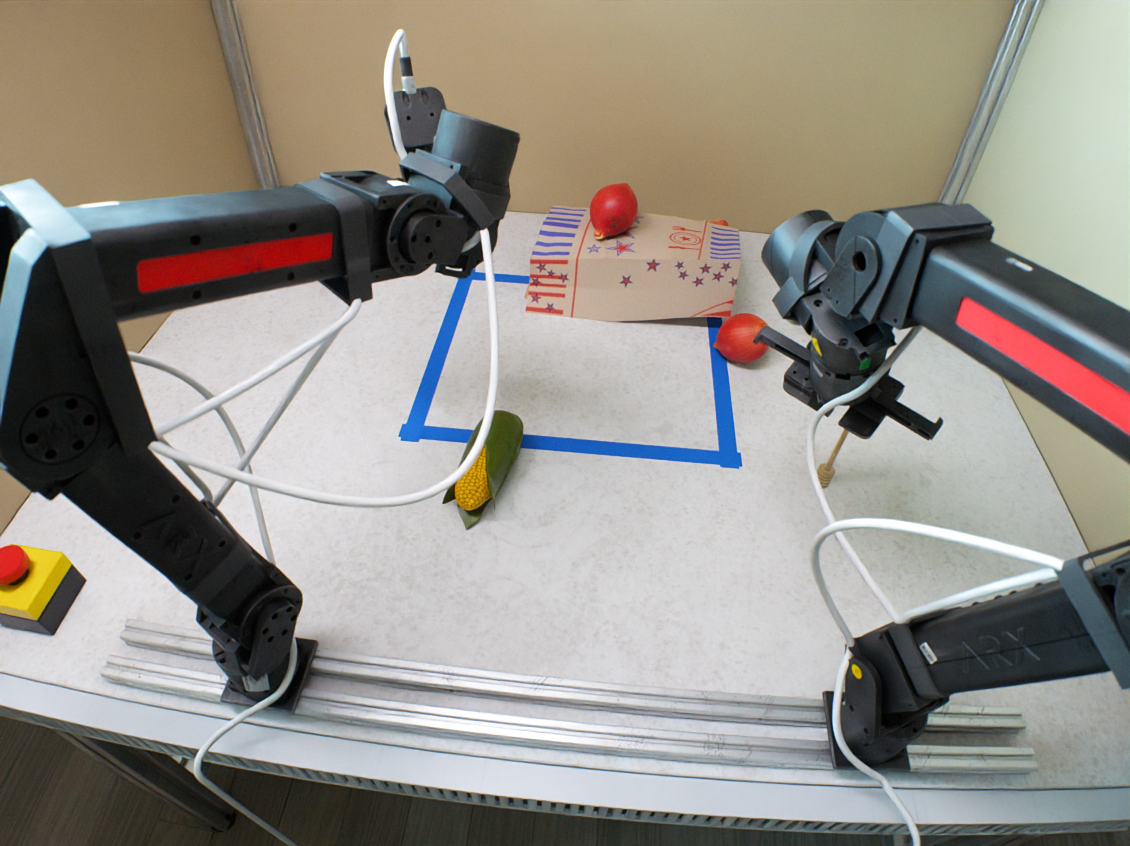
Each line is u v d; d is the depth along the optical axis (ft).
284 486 1.199
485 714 1.857
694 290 3.134
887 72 3.236
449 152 1.572
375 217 1.389
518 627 2.126
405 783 1.782
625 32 3.244
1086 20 2.509
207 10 3.155
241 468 1.523
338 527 2.367
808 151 3.588
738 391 2.959
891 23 3.066
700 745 1.825
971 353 1.145
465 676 1.944
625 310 3.243
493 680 1.941
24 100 2.146
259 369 2.944
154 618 2.072
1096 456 2.404
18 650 1.949
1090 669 1.023
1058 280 1.066
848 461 2.686
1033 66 2.911
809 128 3.496
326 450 2.622
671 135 3.607
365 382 2.908
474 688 1.911
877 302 1.307
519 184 3.901
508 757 1.838
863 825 1.787
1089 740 1.872
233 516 2.377
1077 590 0.996
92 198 2.576
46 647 1.967
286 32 3.355
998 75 3.079
